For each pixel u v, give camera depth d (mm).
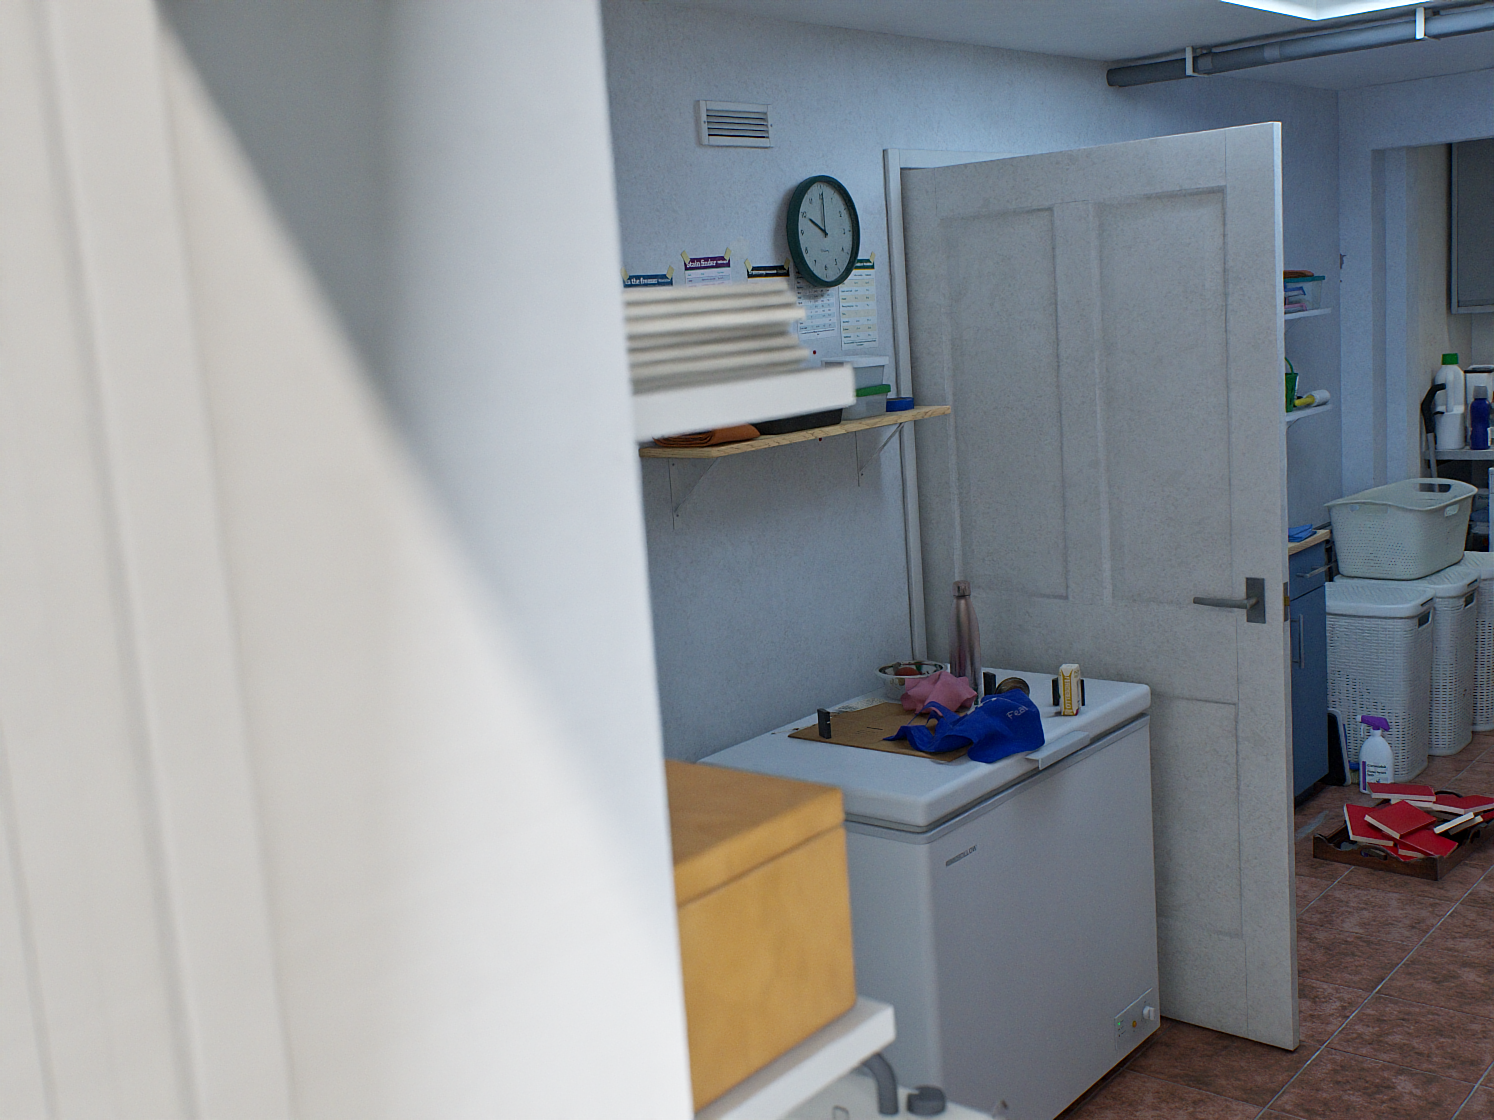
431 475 543
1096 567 3755
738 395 765
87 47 433
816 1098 1165
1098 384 3674
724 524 3501
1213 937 3717
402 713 538
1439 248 6815
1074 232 3648
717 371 786
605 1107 622
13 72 430
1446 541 5777
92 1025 460
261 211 489
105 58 437
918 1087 1147
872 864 3009
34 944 446
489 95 554
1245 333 3422
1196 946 3750
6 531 434
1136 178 3527
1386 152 6173
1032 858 3231
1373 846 4666
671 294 771
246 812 481
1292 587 5025
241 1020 483
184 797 465
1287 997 3619
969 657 3563
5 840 438
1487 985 3905
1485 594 5812
